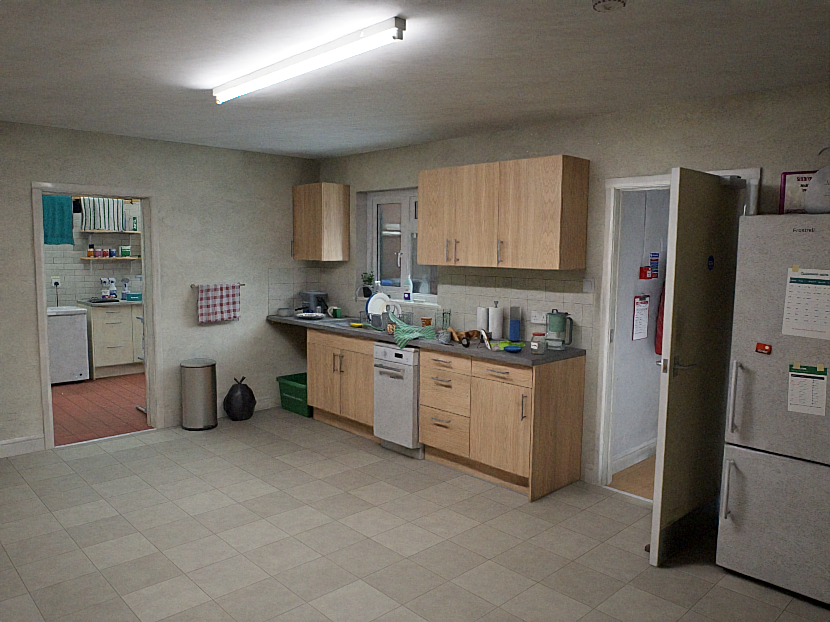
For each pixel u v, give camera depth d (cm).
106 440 496.9
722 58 277.3
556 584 291.4
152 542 326.7
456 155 491.1
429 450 459.7
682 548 324.5
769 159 329.3
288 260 609.0
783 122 323.2
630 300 436.6
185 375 523.2
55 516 355.1
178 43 267.5
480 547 327.5
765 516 284.3
